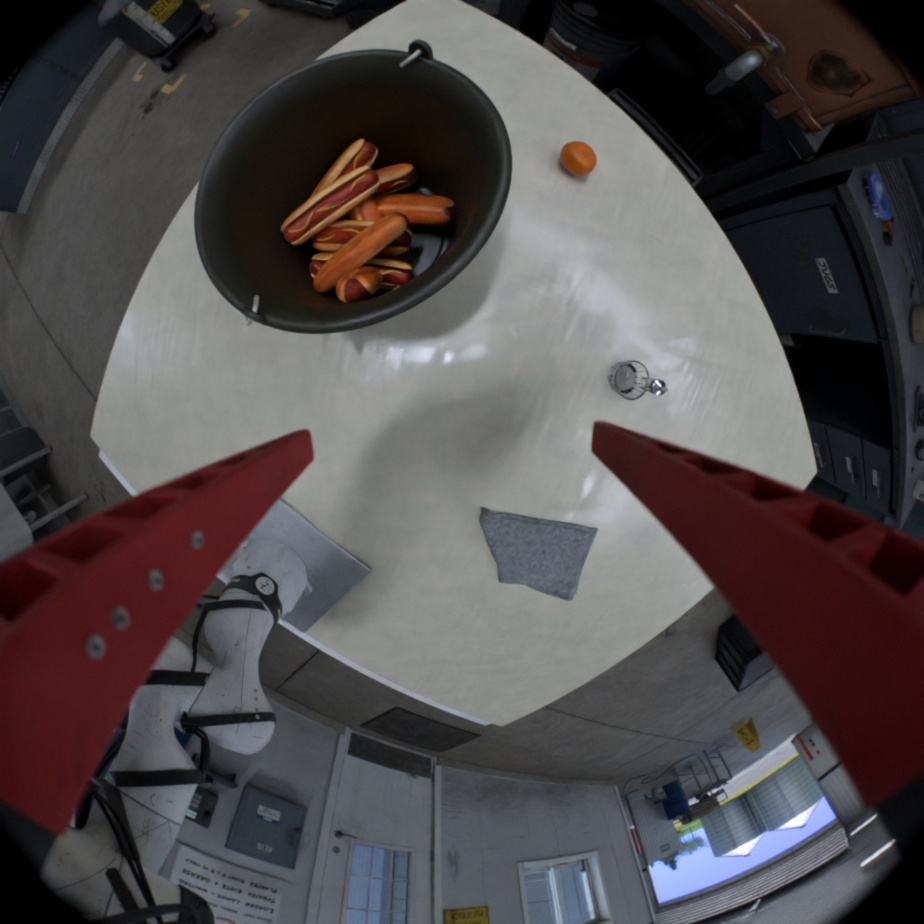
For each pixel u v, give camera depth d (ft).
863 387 2.425
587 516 2.006
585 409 1.764
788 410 1.793
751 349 1.637
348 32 2.047
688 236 1.400
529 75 1.042
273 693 6.535
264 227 0.979
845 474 2.936
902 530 2.201
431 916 3.019
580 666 2.595
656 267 1.480
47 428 3.863
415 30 0.874
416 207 1.185
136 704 0.690
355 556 2.053
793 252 1.743
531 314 1.580
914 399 1.303
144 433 1.689
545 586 2.117
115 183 2.422
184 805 0.520
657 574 2.232
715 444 1.868
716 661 7.084
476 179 0.828
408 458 1.830
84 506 4.598
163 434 1.702
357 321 0.859
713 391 1.739
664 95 2.119
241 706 1.033
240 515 0.209
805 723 18.616
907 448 1.501
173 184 2.741
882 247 0.858
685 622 6.123
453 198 1.185
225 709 0.966
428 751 7.880
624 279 1.511
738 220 2.059
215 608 1.350
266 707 1.151
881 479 2.154
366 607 2.218
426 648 2.395
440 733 7.297
